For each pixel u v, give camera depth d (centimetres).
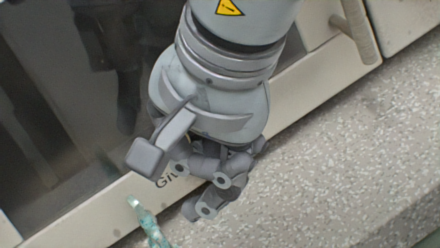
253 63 51.8
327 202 68.2
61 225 68.3
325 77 72.6
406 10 73.0
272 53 52.2
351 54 72.7
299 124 75.3
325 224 66.7
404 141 69.7
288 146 74.0
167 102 55.3
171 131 53.0
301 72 71.4
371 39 67.2
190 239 70.6
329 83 73.1
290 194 70.1
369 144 70.8
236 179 59.9
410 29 74.1
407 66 75.5
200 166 59.5
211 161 59.4
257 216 69.8
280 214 69.0
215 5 49.3
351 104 74.7
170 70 55.3
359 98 74.9
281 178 71.7
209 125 54.7
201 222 71.5
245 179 60.4
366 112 73.4
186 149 59.6
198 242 70.1
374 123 72.2
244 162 57.7
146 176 50.4
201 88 53.9
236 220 70.3
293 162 72.5
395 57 76.8
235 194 60.5
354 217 66.2
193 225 71.6
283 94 71.6
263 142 59.2
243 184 60.6
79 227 69.1
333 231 66.0
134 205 64.8
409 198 65.6
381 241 65.8
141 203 70.5
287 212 68.9
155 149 50.5
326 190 69.0
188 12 53.0
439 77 73.2
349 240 64.9
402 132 70.4
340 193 68.3
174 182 71.0
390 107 72.8
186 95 54.7
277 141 74.9
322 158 71.6
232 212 71.0
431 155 67.7
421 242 74.1
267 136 72.8
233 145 57.0
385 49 74.0
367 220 65.5
